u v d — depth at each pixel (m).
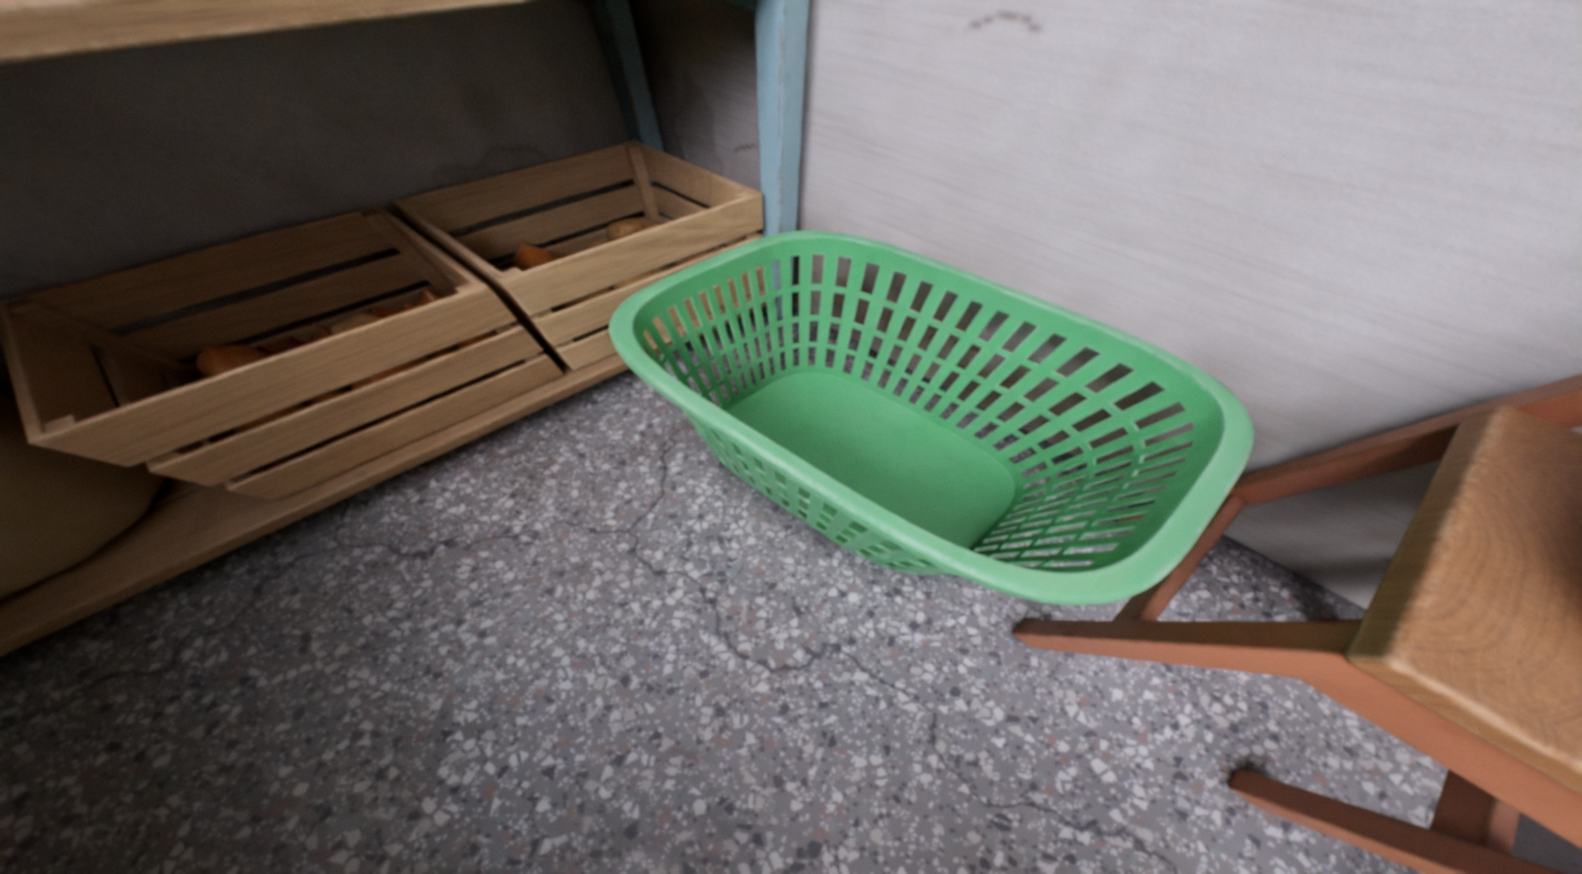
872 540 0.369
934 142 0.404
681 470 0.563
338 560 0.488
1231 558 0.504
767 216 0.563
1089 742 0.399
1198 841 0.360
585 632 0.448
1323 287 0.307
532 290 0.443
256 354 0.476
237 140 0.419
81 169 0.379
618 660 0.433
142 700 0.408
